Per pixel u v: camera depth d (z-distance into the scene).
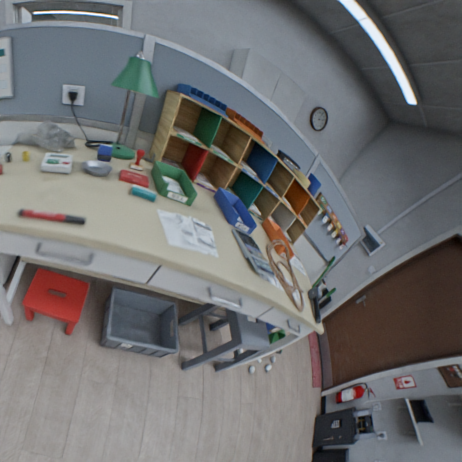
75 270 1.027
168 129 0.423
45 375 0.966
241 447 0.650
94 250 0.432
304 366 0.774
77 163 0.539
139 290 1.198
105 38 0.254
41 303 0.923
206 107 0.281
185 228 0.399
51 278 0.988
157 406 0.865
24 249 0.494
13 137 0.737
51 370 0.978
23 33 0.281
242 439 0.676
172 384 0.914
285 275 0.348
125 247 0.364
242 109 0.244
